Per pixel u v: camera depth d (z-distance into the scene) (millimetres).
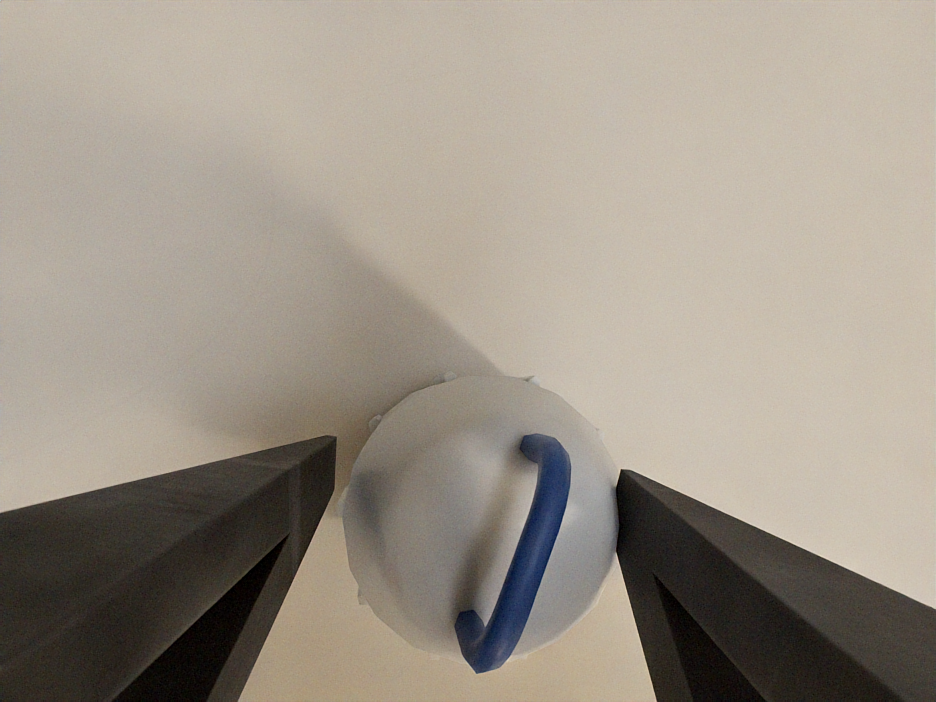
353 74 144
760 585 60
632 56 154
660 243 152
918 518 157
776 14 160
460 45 148
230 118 140
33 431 130
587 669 143
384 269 142
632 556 91
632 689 144
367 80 144
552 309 147
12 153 133
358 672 136
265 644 134
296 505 83
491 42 149
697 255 153
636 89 153
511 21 150
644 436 148
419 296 143
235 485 69
